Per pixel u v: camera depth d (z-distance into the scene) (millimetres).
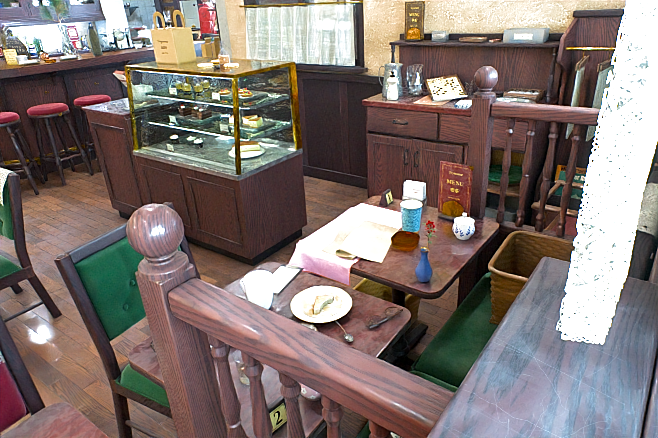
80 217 3789
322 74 3822
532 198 2925
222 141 3232
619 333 457
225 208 2839
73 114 4900
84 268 1558
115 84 5174
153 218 731
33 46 5808
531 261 1832
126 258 1674
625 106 313
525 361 430
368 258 1707
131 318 1686
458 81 3048
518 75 2936
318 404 1128
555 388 400
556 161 2987
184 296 748
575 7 2664
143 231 725
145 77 5434
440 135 2907
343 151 4000
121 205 3593
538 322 477
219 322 697
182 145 3250
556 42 2674
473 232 1793
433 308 2482
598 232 343
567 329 381
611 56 2617
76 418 1134
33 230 3616
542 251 1797
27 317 2612
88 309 1568
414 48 3267
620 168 330
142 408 1984
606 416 373
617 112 316
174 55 2973
